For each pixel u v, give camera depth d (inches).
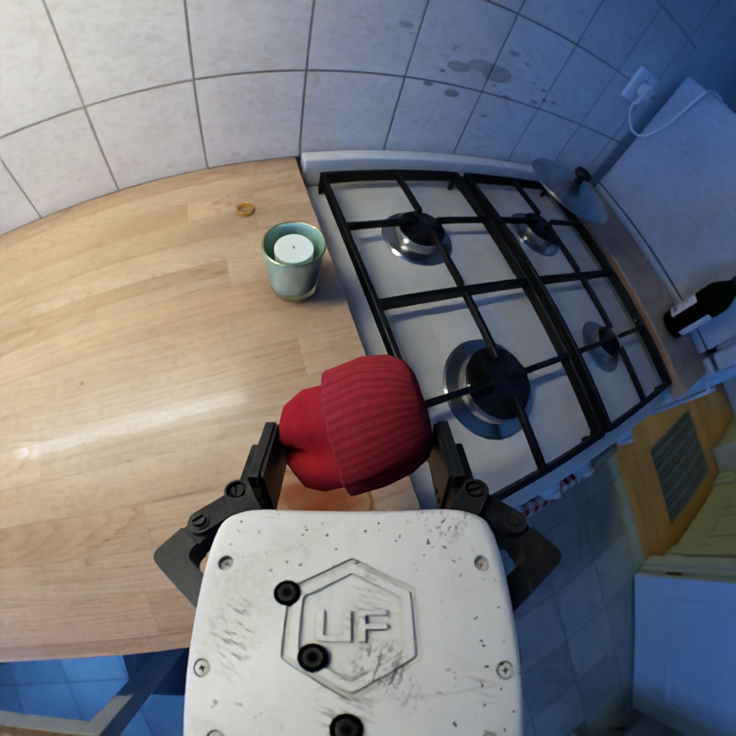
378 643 2.63
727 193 14.26
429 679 2.25
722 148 13.12
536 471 13.28
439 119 17.56
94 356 10.78
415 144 19.27
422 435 5.83
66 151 10.20
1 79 5.48
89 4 5.22
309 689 2.15
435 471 6.31
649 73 13.41
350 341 13.42
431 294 15.27
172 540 4.28
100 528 8.54
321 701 2.05
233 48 9.86
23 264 11.25
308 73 12.51
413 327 16.29
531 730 31.62
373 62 12.77
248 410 11.51
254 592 3.06
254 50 10.35
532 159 22.82
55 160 10.21
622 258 21.91
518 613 40.95
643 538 50.10
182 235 13.81
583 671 37.22
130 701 9.12
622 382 18.45
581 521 49.14
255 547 3.58
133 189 14.43
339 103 14.86
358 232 18.08
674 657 30.64
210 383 11.56
